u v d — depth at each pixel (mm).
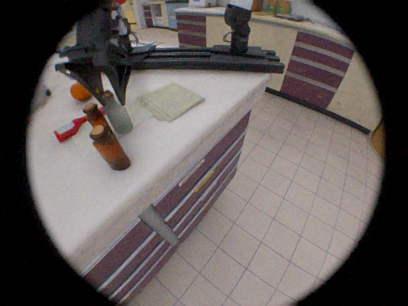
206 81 482
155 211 433
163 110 378
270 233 991
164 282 819
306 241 941
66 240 190
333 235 946
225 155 620
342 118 1699
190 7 2225
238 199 1154
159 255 572
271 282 804
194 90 447
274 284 796
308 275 805
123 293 468
